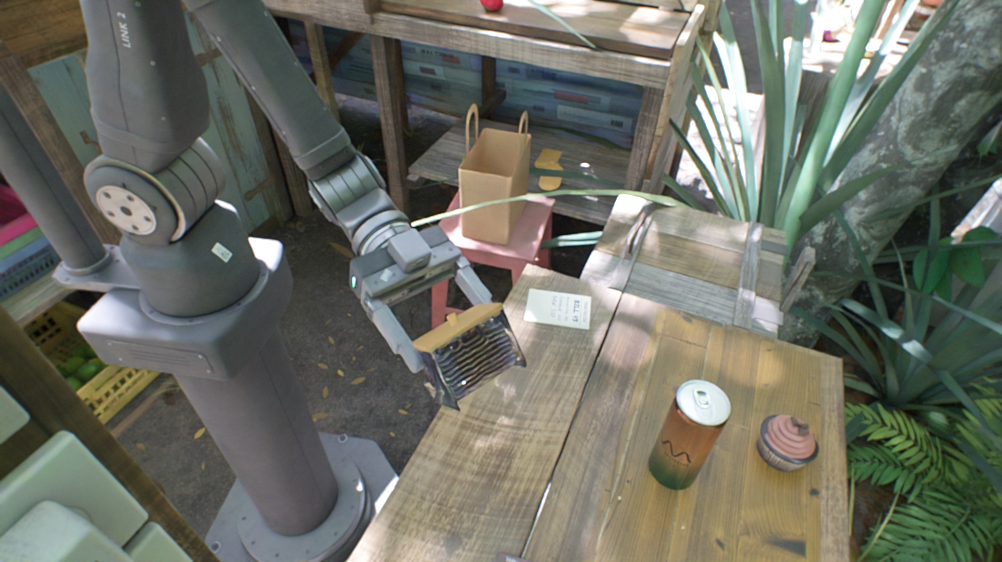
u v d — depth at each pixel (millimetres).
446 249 594
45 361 230
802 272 1154
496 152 1590
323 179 603
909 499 1342
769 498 647
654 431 710
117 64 539
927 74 1290
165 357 750
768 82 1149
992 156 1436
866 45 1292
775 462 664
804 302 1718
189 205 659
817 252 1622
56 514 229
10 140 658
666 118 1431
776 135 1322
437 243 595
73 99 1378
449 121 2961
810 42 2117
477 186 1407
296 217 2311
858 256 1499
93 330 738
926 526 1196
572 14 1494
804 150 1832
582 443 696
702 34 2007
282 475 1054
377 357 1770
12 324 214
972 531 1393
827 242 1588
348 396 1659
